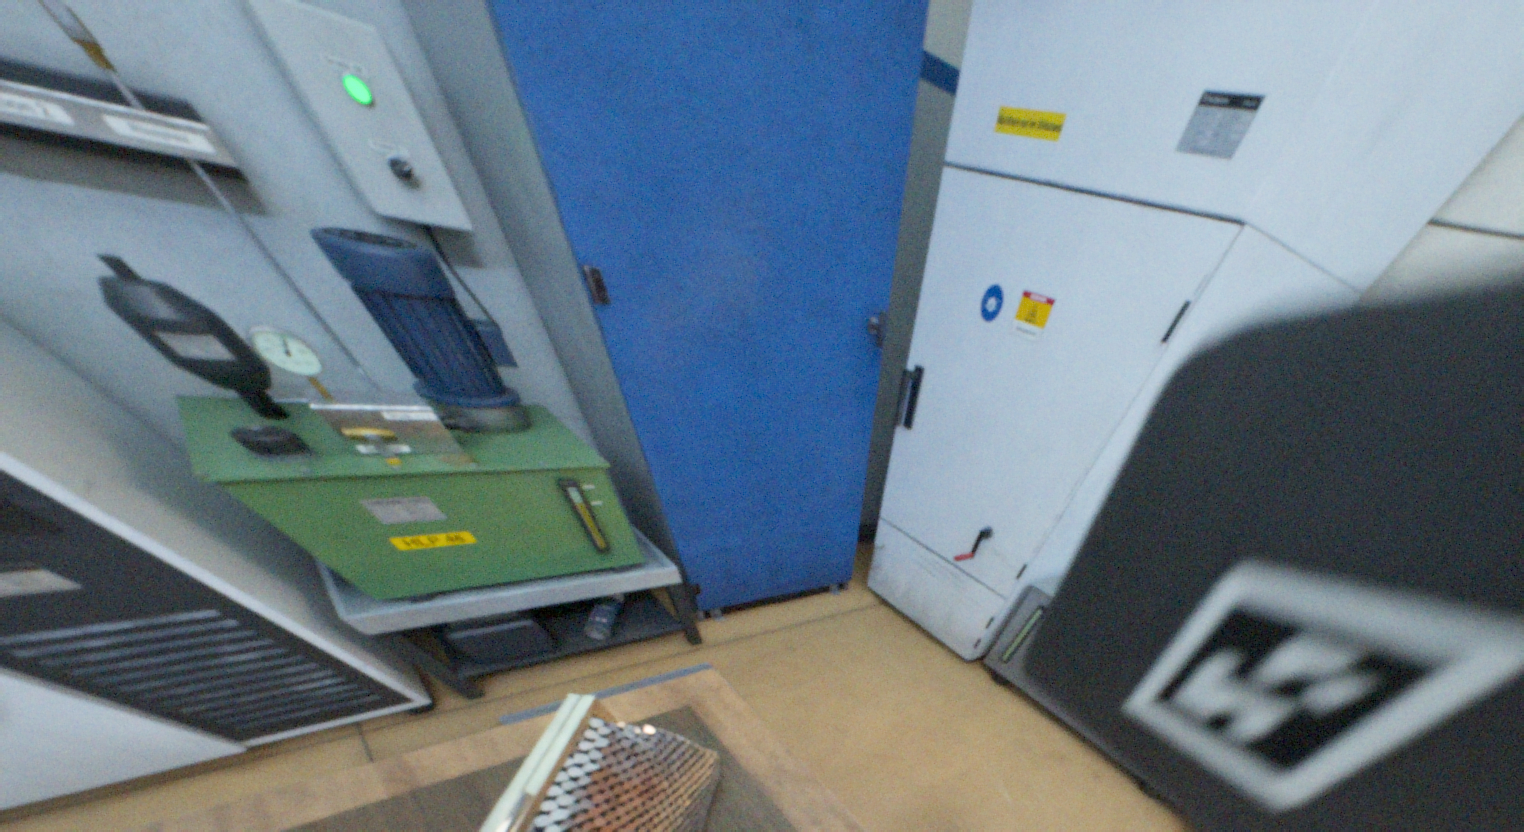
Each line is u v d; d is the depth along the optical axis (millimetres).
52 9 510
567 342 940
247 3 566
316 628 850
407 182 716
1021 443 1009
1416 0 480
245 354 721
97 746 782
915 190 1139
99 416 714
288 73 620
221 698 837
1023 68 671
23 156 597
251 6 562
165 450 818
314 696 926
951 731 1454
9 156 593
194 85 615
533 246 789
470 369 837
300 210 730
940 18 922
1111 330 775
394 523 833
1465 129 687
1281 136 546
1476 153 750
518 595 996
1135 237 688
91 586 630
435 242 798
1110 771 1473
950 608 1529
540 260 801
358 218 763
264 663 825
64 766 781
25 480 530
